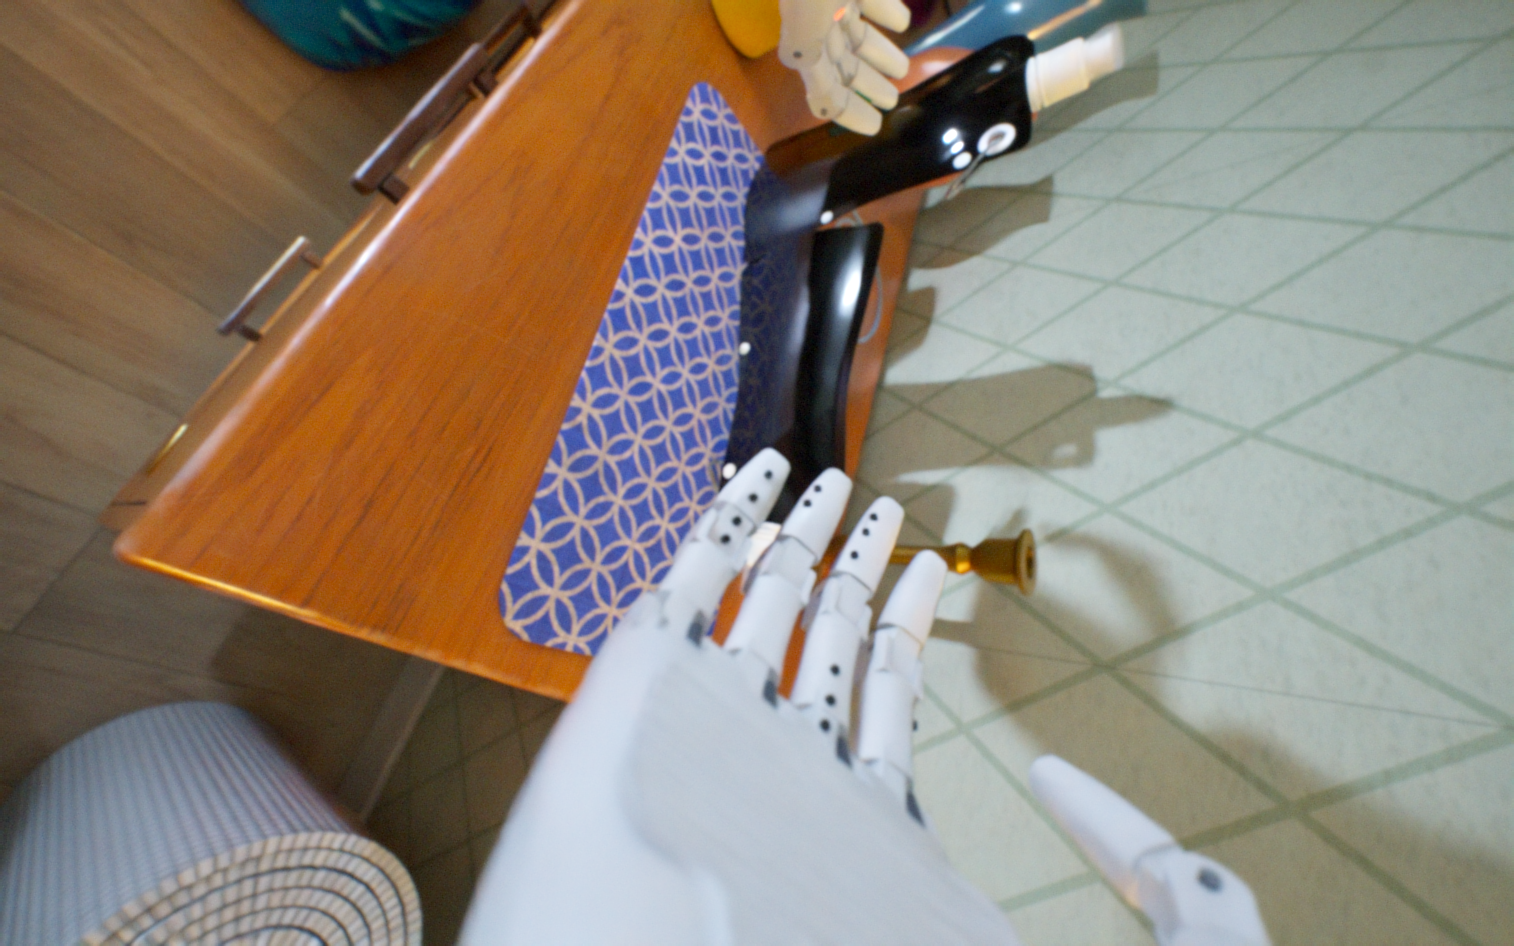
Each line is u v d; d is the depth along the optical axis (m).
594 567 0.342
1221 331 0.494
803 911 0.058
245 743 0.657
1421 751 0.313
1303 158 0.535
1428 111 0.491
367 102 0.980
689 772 0.063
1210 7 0.712
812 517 0.157
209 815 0.486
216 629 0.800
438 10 0.878
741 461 0.405
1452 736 0.309
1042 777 0.124
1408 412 0.392
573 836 0.056
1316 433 0.416
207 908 0.424
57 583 0.690
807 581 0.148
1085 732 0.402
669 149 0.408
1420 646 0.333
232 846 0.441
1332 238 0.482
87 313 0.719
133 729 0.682
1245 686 0.367
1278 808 0.332
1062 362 0.569
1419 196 0.460
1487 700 0.309
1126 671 0.407
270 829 0.468
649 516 0.378
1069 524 0.483
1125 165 0.656
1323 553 0.379
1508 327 0.385
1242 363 0.471
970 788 0.424
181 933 0.415
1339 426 0.411
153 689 0.749
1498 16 0.500
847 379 0.369
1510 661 0.311
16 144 0.681
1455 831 0.293
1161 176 0.619
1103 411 0.518
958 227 0.769
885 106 0.283
